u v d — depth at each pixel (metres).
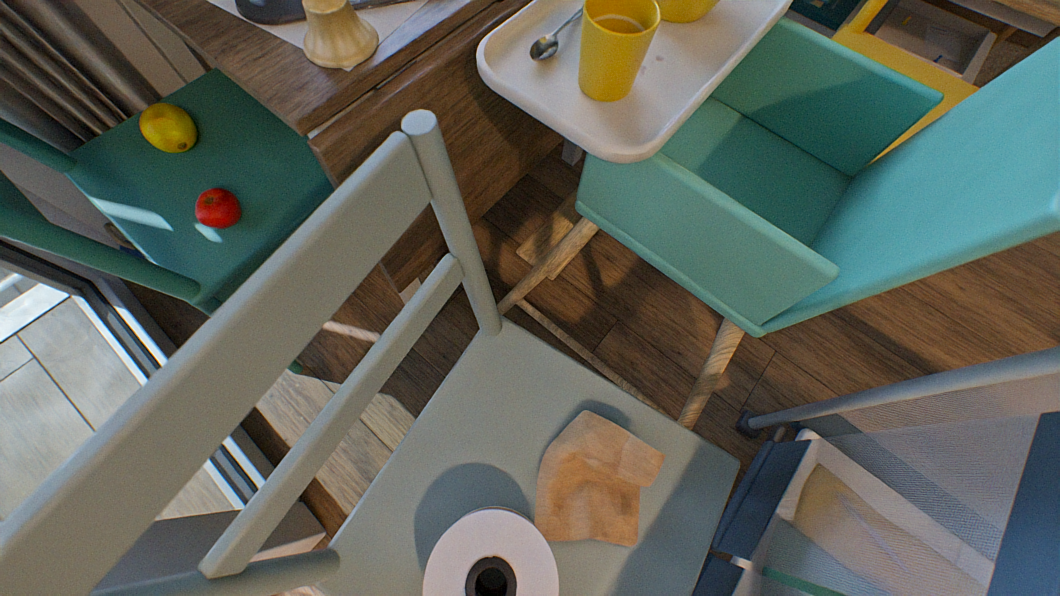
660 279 1.221
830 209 0.630
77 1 0.794
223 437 0.294
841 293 0.428
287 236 0.767
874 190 0.542
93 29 0.832
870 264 0.417
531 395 0.637
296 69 0.480
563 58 0.514
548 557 0.486
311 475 0.409
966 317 1.210
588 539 0.563
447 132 0.626
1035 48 1.154
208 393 0.267
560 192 1.328
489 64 0.504
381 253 0.354
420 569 0.543
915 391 0.616
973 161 0.395
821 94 0.598
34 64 0.770
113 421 0.234
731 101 0.692
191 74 0.923
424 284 0.457
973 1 1.165
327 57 0.475
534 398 0.635
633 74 0.457
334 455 1.004
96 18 0.826
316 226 0.287
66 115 0.837
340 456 1.004
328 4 0.443
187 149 0.770
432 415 0.620
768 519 0.717
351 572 0.539
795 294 0.465
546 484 0.576
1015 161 0.344
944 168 0.431
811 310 0.467
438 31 0.526
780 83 0.624
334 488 0.976
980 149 0.401
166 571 0.505
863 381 1.124
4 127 0.676
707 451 0.613
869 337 1.174
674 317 1.176
